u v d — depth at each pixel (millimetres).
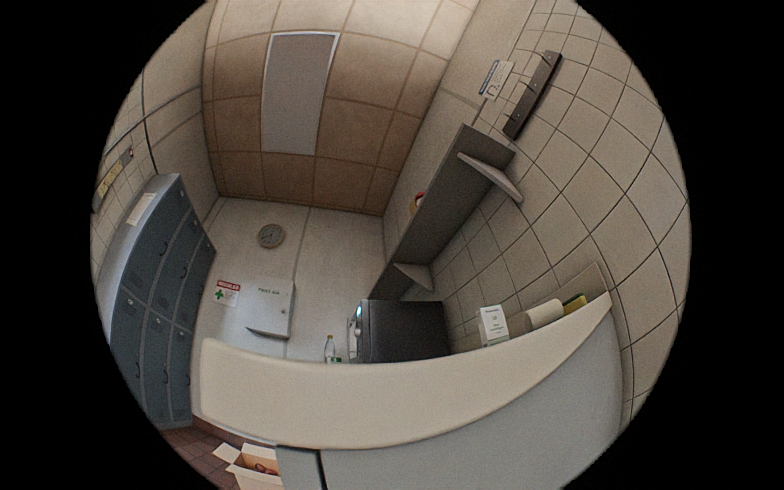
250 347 1070
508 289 553
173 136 637
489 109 675
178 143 742
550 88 334
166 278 614
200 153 1141
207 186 1448
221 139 1230
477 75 723
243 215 1760
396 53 970
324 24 677
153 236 483
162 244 581
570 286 319
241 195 1849
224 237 1517
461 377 66
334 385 53
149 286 420
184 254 849
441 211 777
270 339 1185
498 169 613
